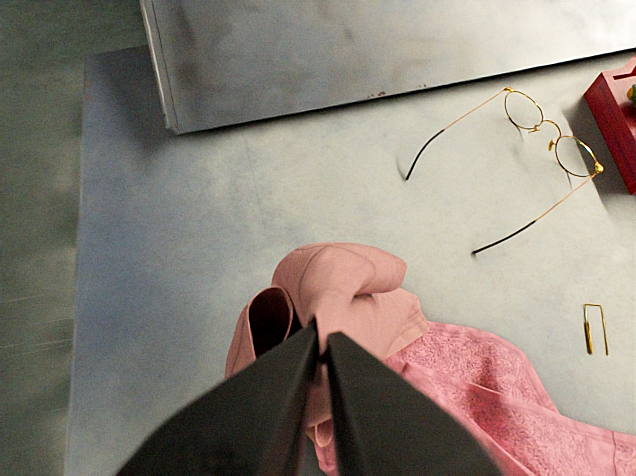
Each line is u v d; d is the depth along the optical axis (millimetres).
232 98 452
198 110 452
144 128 475
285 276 228
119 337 392
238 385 82
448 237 403
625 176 407
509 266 389
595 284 378
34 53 1348
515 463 302
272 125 464
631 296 372
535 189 414
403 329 361
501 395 321
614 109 408
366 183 430
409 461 60
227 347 381
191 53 450
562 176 417
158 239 425
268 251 412
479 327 372
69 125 1237
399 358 363
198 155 457
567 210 404
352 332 161
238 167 448
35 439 936
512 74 464
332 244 194
